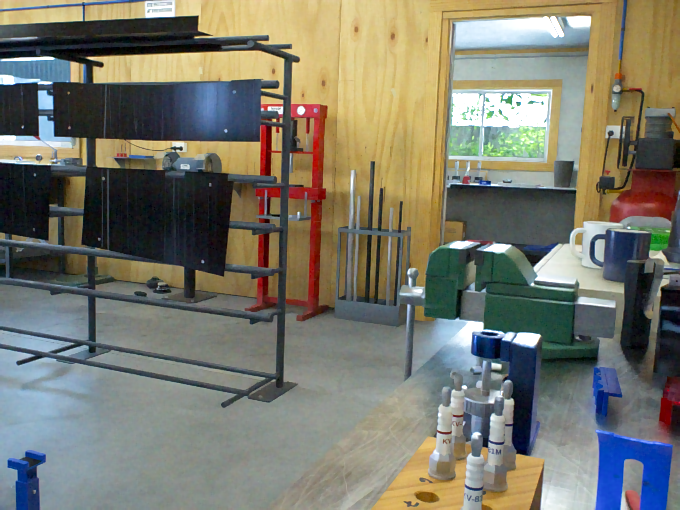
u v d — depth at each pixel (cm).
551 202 799.2
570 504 52.1
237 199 539.3
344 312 481.8
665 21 408.1
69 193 607.7
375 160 490.1
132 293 544.8
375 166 490.6
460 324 480.7
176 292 555.6
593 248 134.4
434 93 466.1
